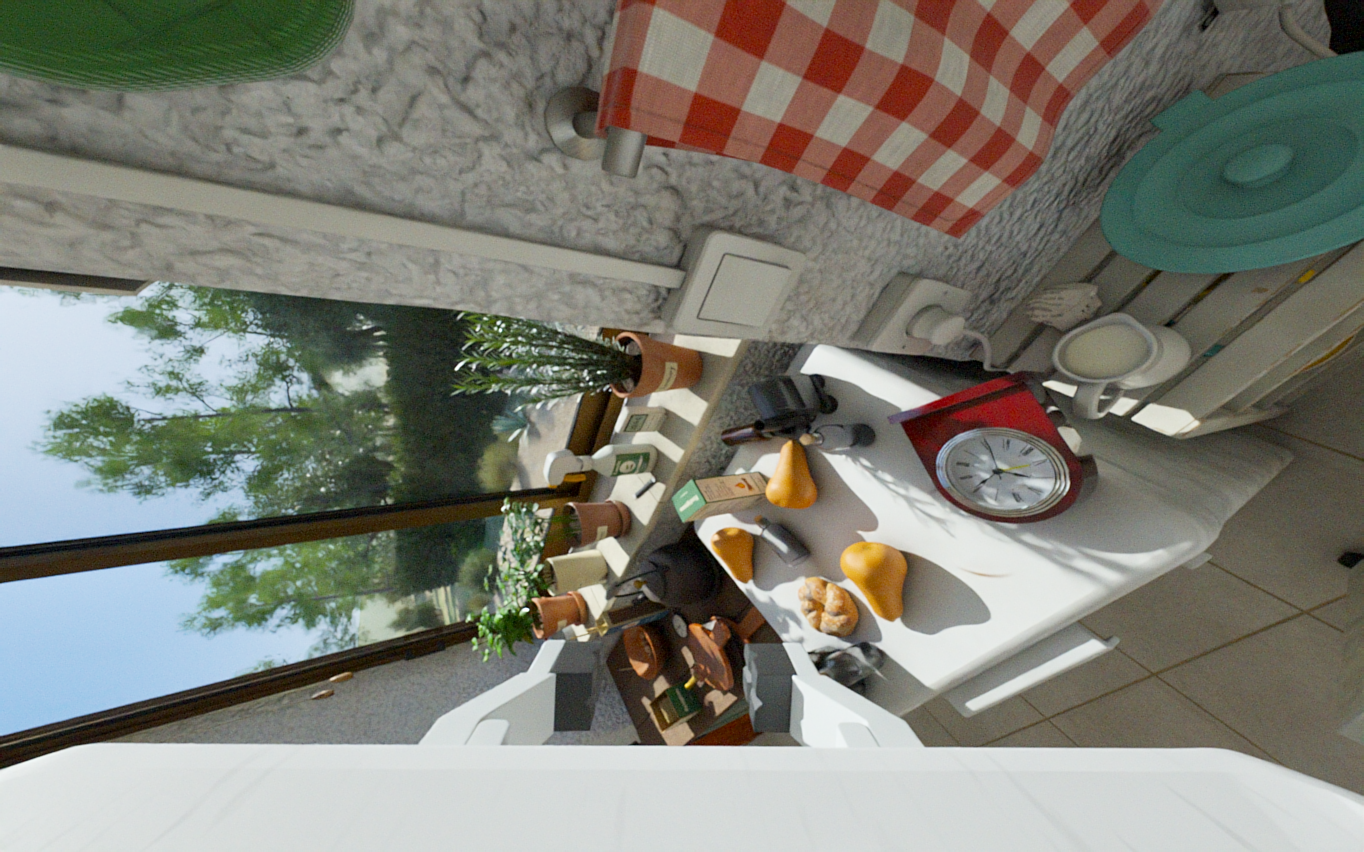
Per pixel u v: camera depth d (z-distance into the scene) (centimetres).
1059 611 40.1
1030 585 41.8
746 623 84.0
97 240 17.0
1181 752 7.4
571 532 98.8
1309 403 79.9
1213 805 6.3
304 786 6.2
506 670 136.1
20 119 14.4
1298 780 6.7
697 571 87.9
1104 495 37.2
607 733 127.5
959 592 47.0
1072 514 39.0
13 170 14.1
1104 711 105.1
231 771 6.4
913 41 18.2
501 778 6.4
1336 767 79.5
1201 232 33.1
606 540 107.6
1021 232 42.4
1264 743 86.0
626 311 29.5
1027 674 43.9
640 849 5.4
